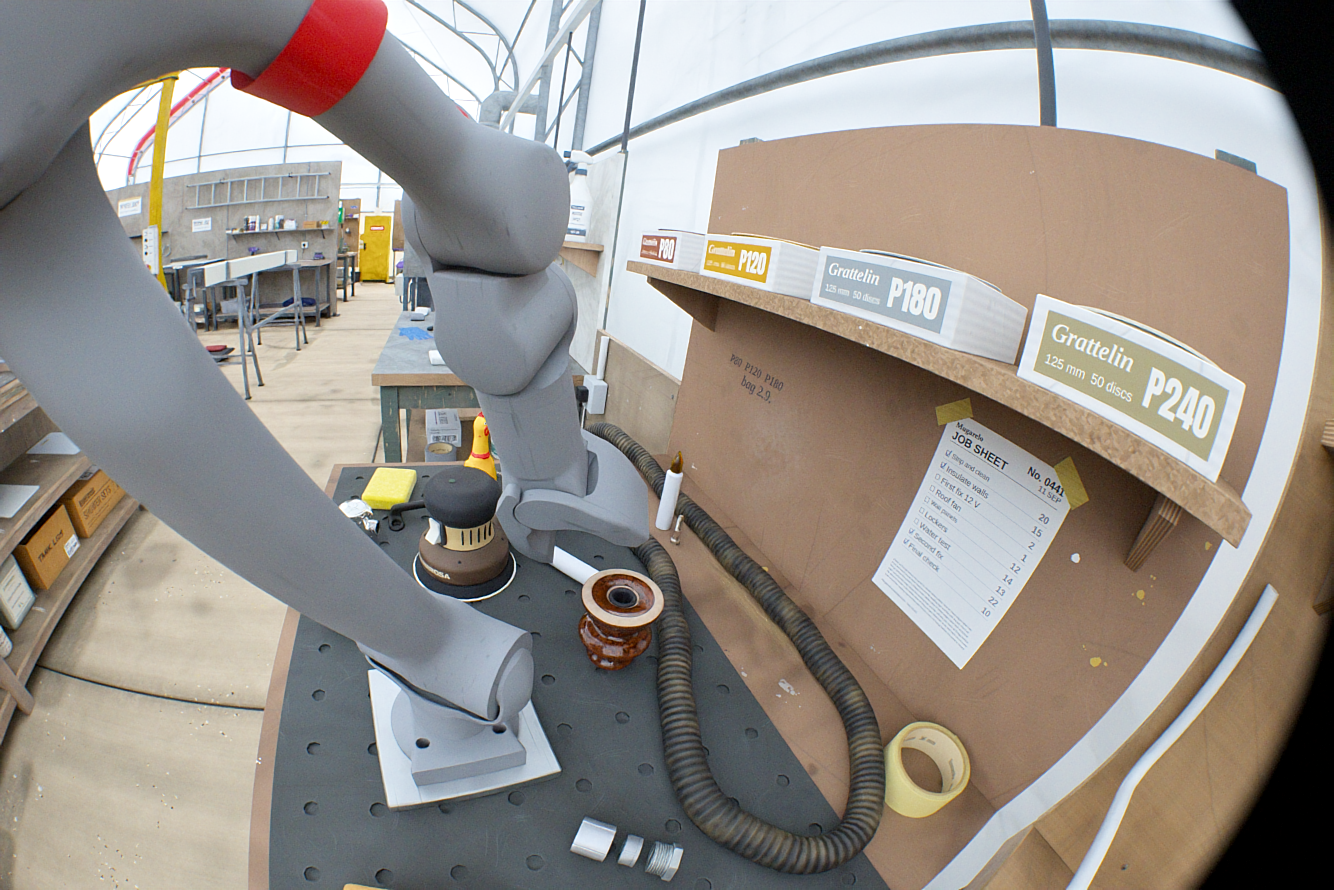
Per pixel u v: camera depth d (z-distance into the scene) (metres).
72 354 0.053
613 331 2.177
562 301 0.260
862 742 0.298
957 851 0.187
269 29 0.064
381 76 0.105
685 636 0.418
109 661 0.815
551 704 0.361
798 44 0.861
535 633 0.444
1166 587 0.129
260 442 0.108
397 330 1.617
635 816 0.265
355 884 0.162
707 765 0.288
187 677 0.927
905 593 0.385
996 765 0.232
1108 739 0.254
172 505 0.083
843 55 0.625
